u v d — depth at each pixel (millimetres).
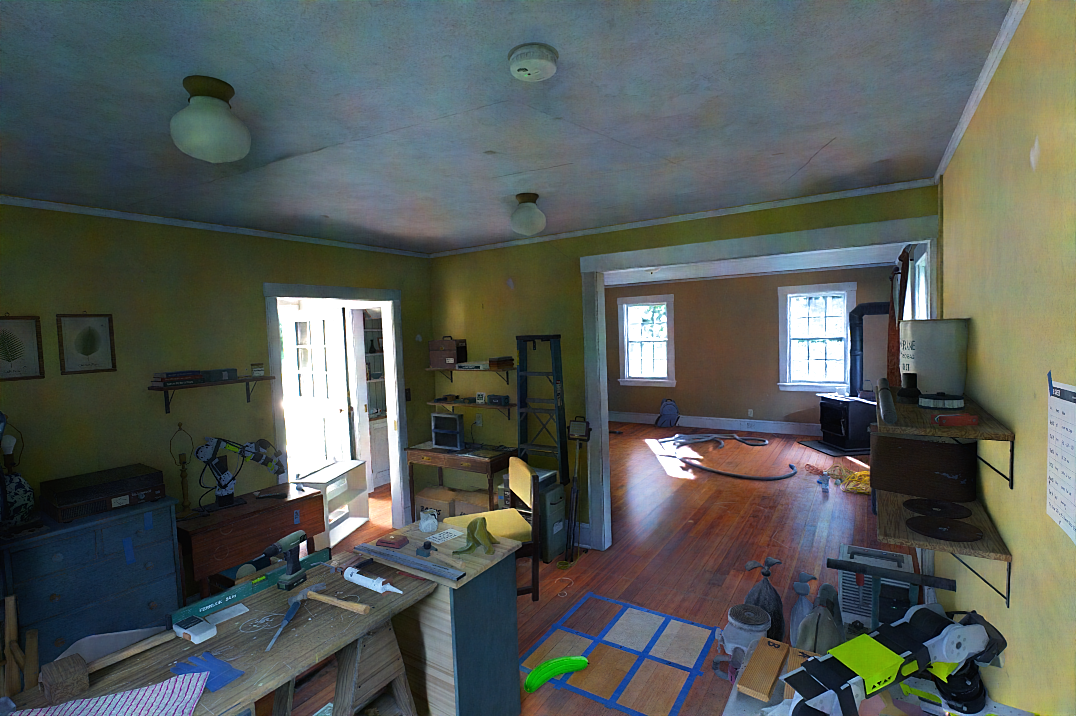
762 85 1612
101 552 2345
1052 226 1013
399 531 2445
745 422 8119
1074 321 906
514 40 1314
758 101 1730
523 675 2562
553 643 2817
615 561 3782
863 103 1768
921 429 1382
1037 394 1111
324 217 3195
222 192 2560
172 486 3020
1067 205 933
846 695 707
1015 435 1281
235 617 1725
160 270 2971
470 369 4255
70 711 1273
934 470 1707
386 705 1987
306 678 2588
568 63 1440
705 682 2459
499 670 2173
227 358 3288
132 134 1797
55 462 2574
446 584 1947
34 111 1579
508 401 4268
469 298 4562
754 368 8013
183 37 1234
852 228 2929
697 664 2593
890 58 1461
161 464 2973
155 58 1320
